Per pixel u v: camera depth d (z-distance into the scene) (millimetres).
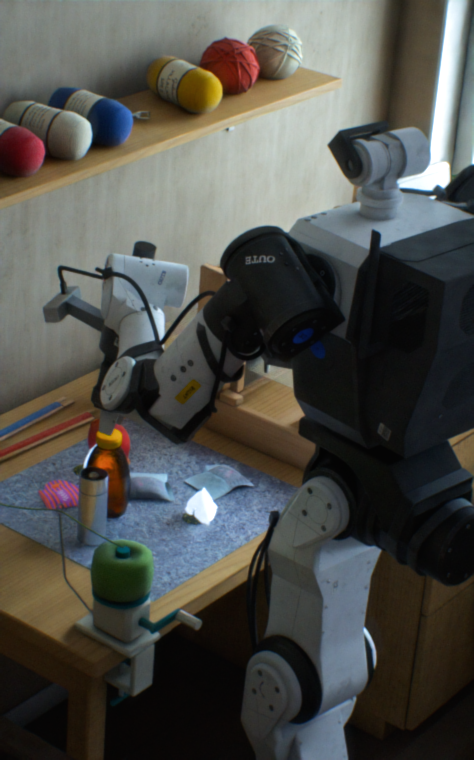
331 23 3755
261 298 2332
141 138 3106
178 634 4019
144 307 2655
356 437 2538
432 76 3952
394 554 2594
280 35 3406
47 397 3382
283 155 3775
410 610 3575
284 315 2305
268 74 3426
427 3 3902
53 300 2784
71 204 3280
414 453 2507
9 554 2902
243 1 3490
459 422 2543
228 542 2977
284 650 2809
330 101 3850
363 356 2413
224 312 2376
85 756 2781
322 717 2913
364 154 2431
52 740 3663
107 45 3214
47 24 3073
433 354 2373
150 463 3188
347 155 2442
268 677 2805
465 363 2443
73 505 3040
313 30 3711
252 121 3646
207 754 3658
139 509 3049
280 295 2320
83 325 3425
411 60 3972
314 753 2905
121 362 2523
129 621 2666
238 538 2990
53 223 3257
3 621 2766
